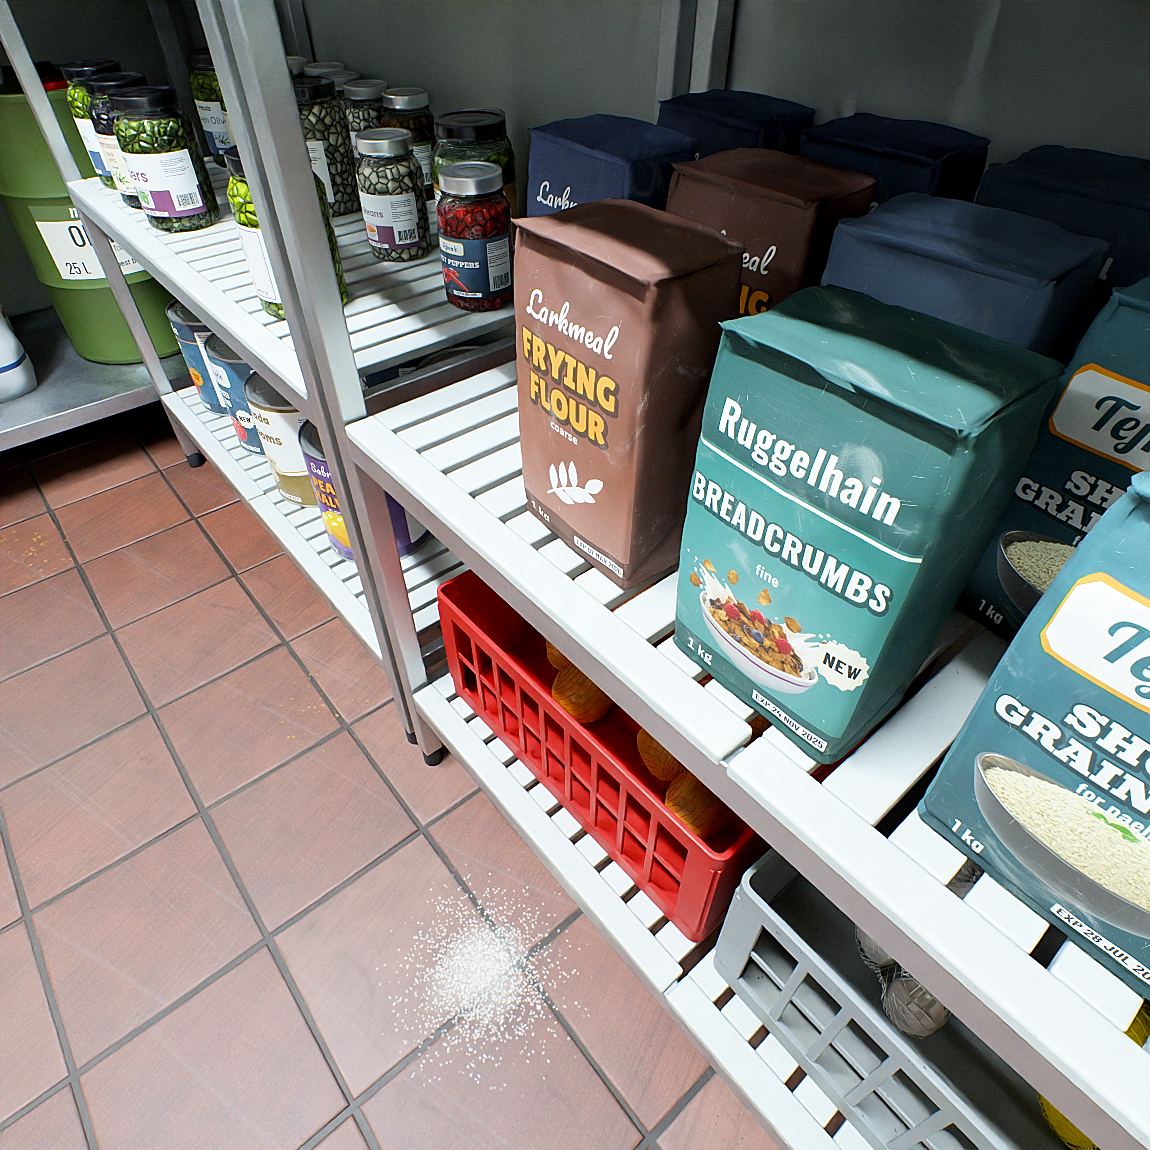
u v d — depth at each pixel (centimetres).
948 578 29.4
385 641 85.9
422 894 86.5
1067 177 42.8
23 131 120.5
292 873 88.5
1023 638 26.5
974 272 34.7
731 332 29.3
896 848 34.1
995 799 30.4
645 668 42.0
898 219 37.3
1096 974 30.1
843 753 37.1
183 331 121.9
